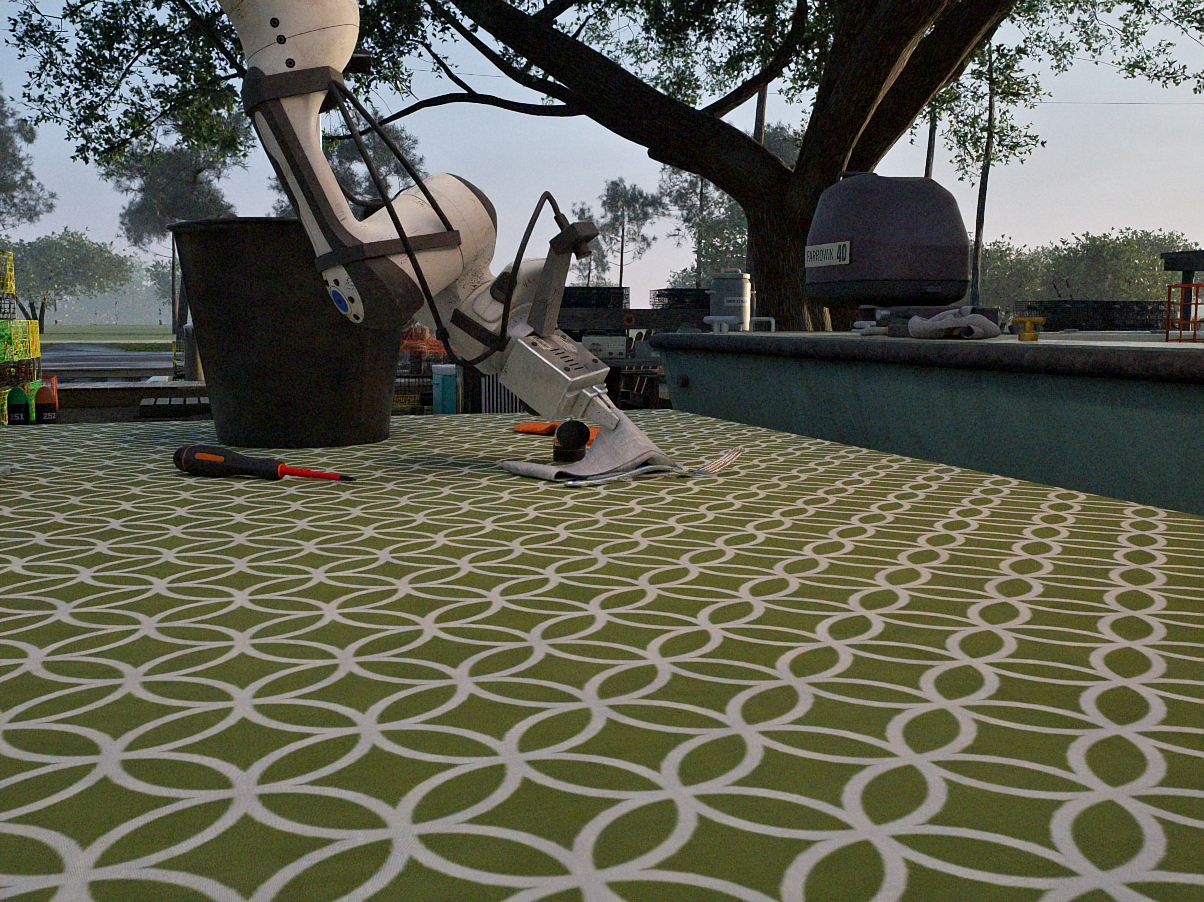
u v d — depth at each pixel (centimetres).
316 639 52.8
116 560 70.2
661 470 109.6
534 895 29.3
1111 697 44.8
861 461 120.5
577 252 107.1
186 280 133.5
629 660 49.6
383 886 29.7
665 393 1583.4
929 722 41.9
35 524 82.6
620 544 75.4
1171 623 55.8
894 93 968.7
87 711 43.0
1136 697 44.8
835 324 1135.3
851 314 1127.4
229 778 36.7
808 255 352.7
